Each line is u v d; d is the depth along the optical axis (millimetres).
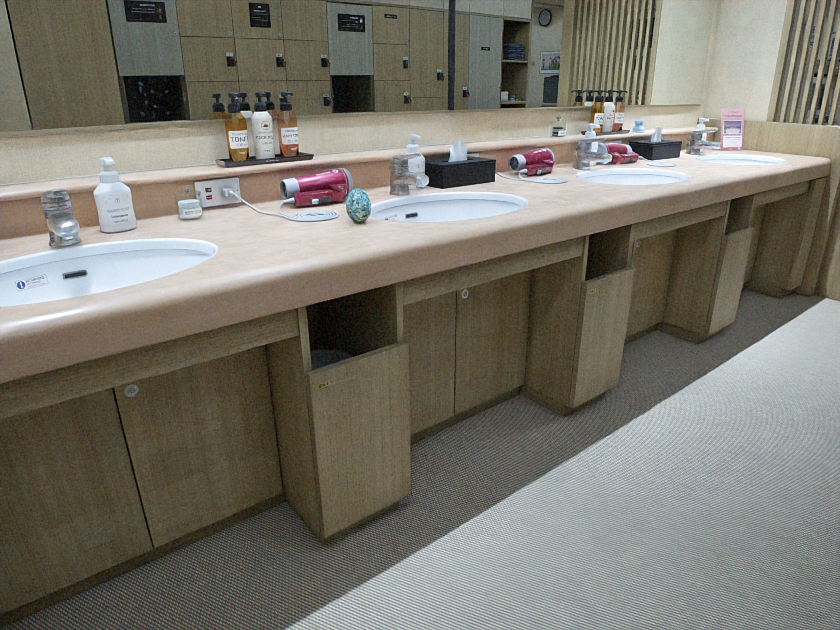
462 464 1615
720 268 2193
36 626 1106
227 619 1134
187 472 1235
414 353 1564
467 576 1240
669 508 1434
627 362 2206
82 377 875
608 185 1838
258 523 1394
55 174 1340
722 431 1754
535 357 1863
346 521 1298
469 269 1346
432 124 2001
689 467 1589
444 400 1699
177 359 964
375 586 1215
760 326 2528
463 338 1672
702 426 1782
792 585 1195
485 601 1177
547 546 1320
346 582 1225
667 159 2524
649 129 2848
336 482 1243
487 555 1296
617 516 1410
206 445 1246
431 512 1432
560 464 1611
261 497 1381
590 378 1796
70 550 1118
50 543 1088
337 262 1080
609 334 1791
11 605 1072
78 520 1111
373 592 1200
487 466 1606
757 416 1831
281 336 1080
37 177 1319
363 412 1233
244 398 1272
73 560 1127
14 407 825
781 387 2008
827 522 1370
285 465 1364
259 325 1044
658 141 2561
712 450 1662
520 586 1212
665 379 2074
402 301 1237
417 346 1563
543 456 1647
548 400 1879
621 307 1790
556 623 1124
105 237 1229
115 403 1094
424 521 1402
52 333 803
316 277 1056
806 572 1226
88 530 1130
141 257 1219
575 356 1728
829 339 2390
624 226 1746
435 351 1614
